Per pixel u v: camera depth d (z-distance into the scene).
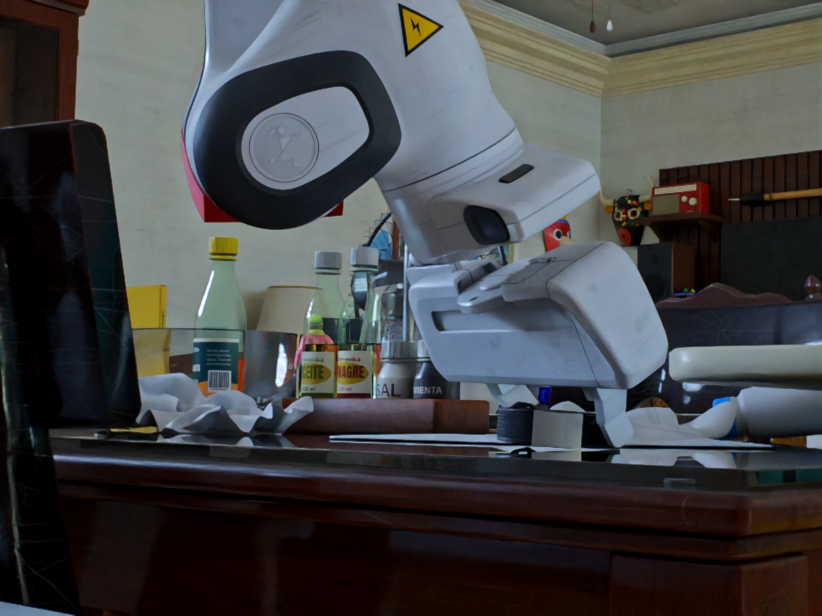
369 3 0.718
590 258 0.728
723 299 3.005
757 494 0.551
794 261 5.296
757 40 5.483
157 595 0.843
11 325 0.695
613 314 0.716
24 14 3.500
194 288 4.291
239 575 0.793
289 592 0.764
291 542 0.766
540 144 5.762
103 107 4.052
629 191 5.994
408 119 0.733
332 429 1.211
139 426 1.174
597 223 6.074
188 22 4.315
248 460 0.789
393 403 1.163
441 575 0.690
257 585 0.782
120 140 4.095
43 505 0.707
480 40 5.400
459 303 0.794
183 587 0.827
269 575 0.776
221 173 0.713
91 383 0.700
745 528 0.539
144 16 4.183
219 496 0.770
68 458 0.853
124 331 0.709
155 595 0.845
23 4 3.499
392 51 0.722
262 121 0.704
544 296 0.724
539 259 0.767
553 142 5.836
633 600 0.588
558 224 5.758
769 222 5.380
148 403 1.086
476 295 0.791
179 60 4.281
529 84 5.718
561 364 0.761
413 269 0.871
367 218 4.918
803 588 0.598
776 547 0.580
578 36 5.897
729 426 1.188
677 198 5.644
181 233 4.260
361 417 1.187
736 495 0.544
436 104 0.732
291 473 0.715
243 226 4.459
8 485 0.691
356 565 0.730
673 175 5.814
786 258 5.320
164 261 4.204
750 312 1.673
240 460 0.787
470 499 0.631
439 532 0.660
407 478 0.661
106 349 0.700
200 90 0.820
